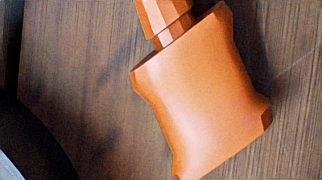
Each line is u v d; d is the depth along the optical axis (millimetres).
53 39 142
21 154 131
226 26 127
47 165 136
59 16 141
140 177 143
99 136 143
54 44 142
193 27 126
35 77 144
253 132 127
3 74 146
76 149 145
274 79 136
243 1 135
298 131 136
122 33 140
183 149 131
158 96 130
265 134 137
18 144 132
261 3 134
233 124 128
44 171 133
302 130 136
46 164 136
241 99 128
